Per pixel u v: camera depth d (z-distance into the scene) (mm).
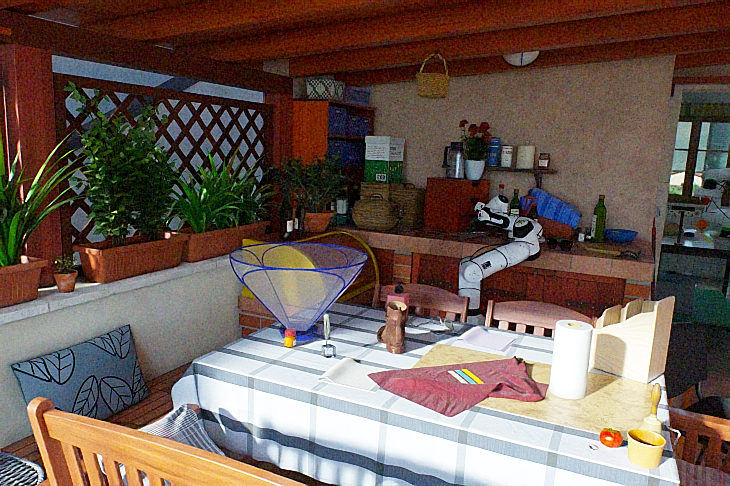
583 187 3760
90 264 2343
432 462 1628
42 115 2169
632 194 3643
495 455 1542
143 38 2579
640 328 1931
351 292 3150
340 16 2737
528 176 3898
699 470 1953
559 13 2411
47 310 2051
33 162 2158
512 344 2279
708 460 2039
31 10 2062
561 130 3767
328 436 1759
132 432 1258
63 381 2028
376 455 1697
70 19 2631
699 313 4946
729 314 4958
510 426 1593
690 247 4637
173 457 1204
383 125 4290
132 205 2678
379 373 1911
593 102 3662
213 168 2926
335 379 1840
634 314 2039
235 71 3164
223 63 3066
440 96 3271
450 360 2071
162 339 2622
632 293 2952
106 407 2172
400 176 4104
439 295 2645
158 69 2662
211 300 2908
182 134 2920
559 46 3037
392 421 1663
